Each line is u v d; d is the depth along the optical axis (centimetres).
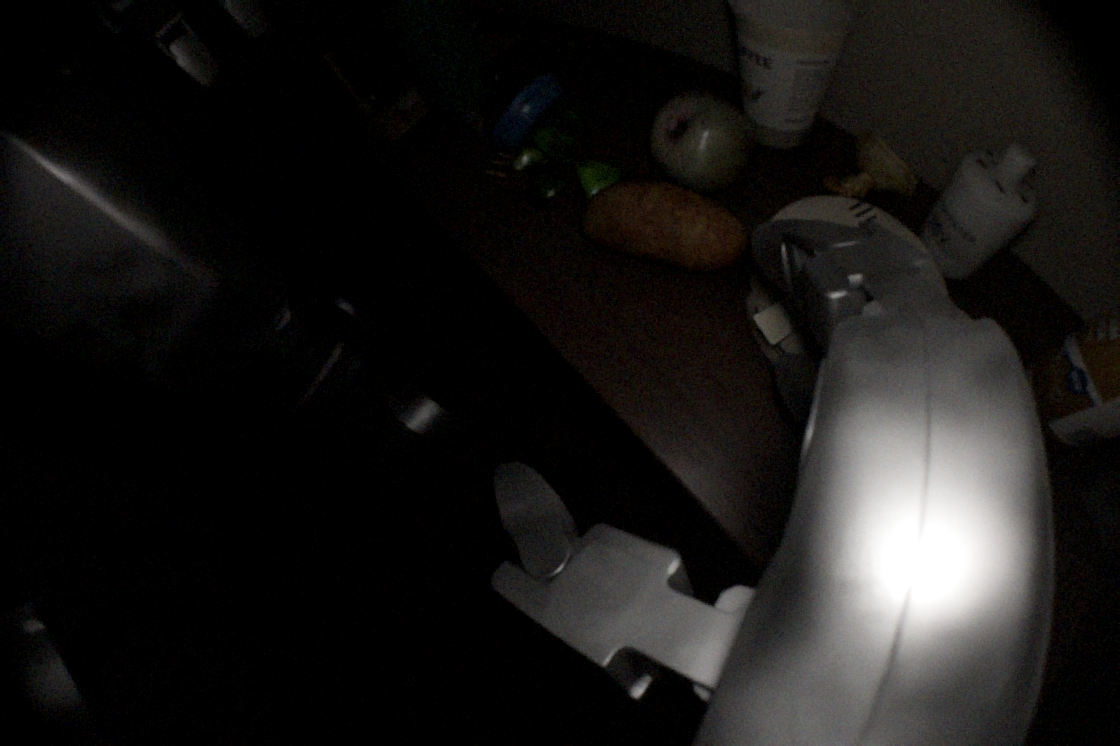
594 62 36.1
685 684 6.6
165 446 134.3
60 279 11.3
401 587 103.3
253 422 142.9
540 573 7.9
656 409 22.2
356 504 116.2
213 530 130.6
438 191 33.8
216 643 98.3
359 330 39.9
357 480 118.9
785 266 11.1
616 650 5.9
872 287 6.5
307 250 122.6
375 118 44.0
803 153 25.5
